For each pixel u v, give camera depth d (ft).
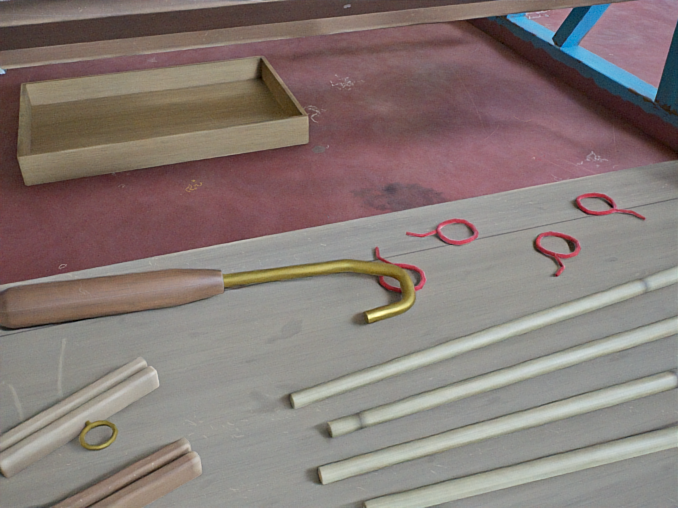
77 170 4.212
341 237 1.524
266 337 1.262
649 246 1.500
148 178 4.248
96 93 5.141
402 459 1.025
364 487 1.004
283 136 4.544
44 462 1.037
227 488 1.002
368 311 1.273
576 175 4.298
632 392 1.125
